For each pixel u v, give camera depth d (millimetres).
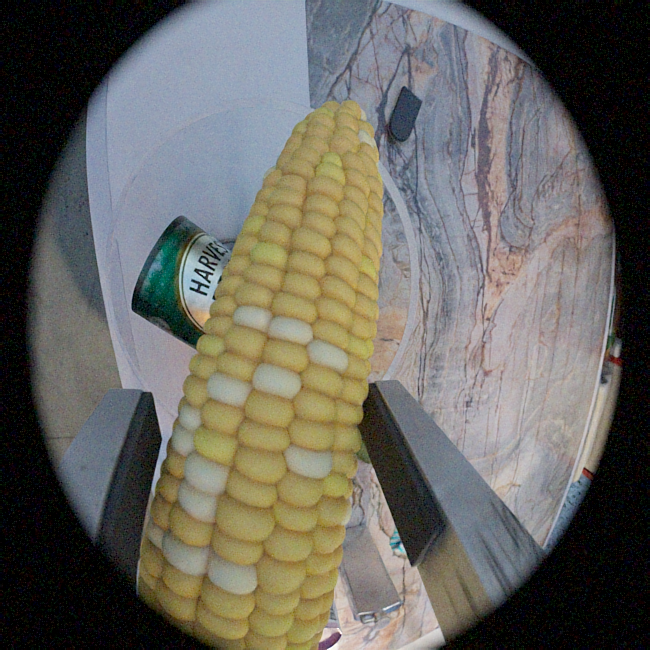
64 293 1014
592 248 614
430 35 379
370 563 457
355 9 340
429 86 397
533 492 755
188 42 292
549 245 549
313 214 56
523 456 681
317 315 53
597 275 645
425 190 430
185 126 168
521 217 506
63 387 1076
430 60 388
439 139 420
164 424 380
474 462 611
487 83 426
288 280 52
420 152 414
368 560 463
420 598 684
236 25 304
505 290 529
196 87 309
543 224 531
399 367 484
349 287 55
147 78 288
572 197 550
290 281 52
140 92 289
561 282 588
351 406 56
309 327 51
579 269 606
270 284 52
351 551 475
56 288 997
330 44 343
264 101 164
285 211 56
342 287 54
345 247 56
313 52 339
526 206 506
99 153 291
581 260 603
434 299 478
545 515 844
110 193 304
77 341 1067
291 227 57
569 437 765
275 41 323
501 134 455
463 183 449
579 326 653
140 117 296
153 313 168
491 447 620
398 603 391
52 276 982
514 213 499
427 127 409
